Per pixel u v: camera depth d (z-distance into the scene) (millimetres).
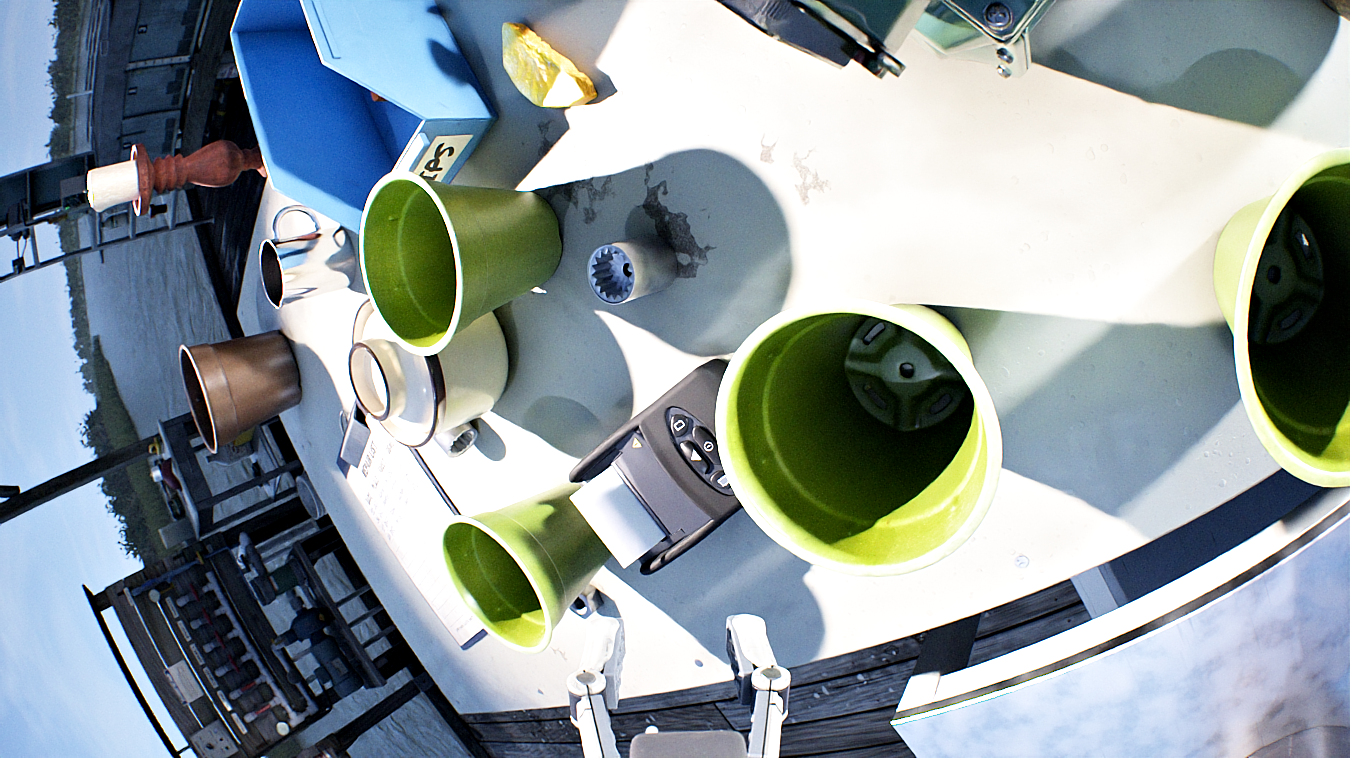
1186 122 200
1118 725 322
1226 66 177
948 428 298
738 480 263
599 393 448
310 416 796
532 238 392
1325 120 149
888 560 238
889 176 294
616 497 388
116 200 383
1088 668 330
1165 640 292
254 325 854
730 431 261
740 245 352
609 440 386
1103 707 327
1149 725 306
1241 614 256
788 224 332
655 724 2028
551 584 394
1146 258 232
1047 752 360
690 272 376
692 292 380
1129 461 261
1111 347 254
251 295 830
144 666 1973
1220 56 177
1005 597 320
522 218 386
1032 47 232
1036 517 298
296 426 848
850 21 106
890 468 296
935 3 146
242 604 2554
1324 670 210
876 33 110
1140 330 243
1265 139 176
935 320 266
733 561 427
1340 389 143
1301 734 217
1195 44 183
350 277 600
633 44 348
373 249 384
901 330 309
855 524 266
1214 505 235
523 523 414
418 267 411
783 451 283
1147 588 716
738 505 363
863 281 319
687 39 328
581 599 535
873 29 109
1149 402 248
